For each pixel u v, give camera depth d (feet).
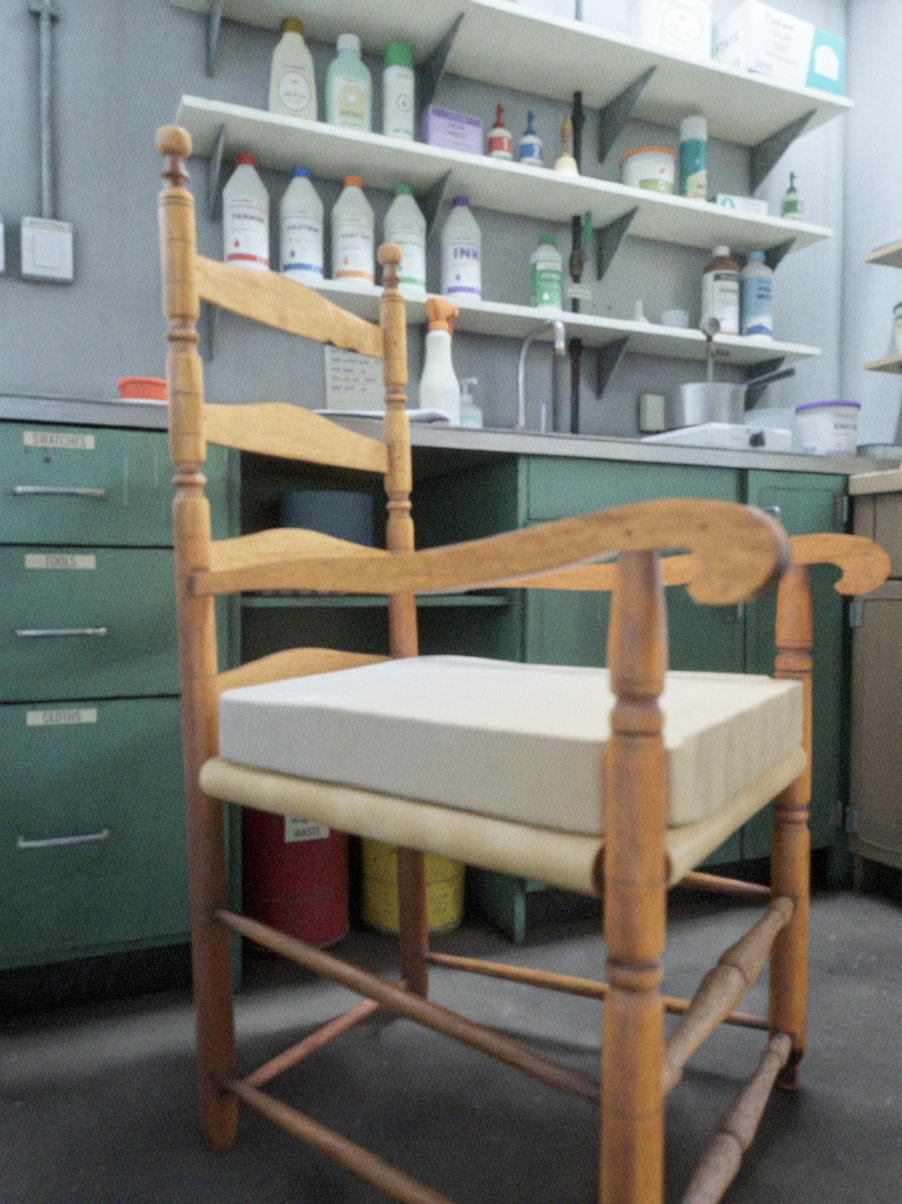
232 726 3.183
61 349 5.886
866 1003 4.596
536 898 5.546
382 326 4.497
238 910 4.673
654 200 6.853
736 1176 3.256
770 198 8.125
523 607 5.268
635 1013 2.200
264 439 3.838
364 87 6.208
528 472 5.255
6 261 5.745
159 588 4.410
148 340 6.094
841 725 6.273
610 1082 2.238
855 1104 3.709
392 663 4.206
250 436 3.757
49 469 4.201
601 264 7.413
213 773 3.262
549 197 6.807
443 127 6.410
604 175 7.443
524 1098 3.741
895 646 5.834
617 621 2.206
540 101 7.191
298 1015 4.442
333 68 6.159
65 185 5.864
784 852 3.752
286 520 5.945
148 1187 3.184
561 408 7.355
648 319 7.656
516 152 7.123
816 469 6.015
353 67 6.175
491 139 6.625
